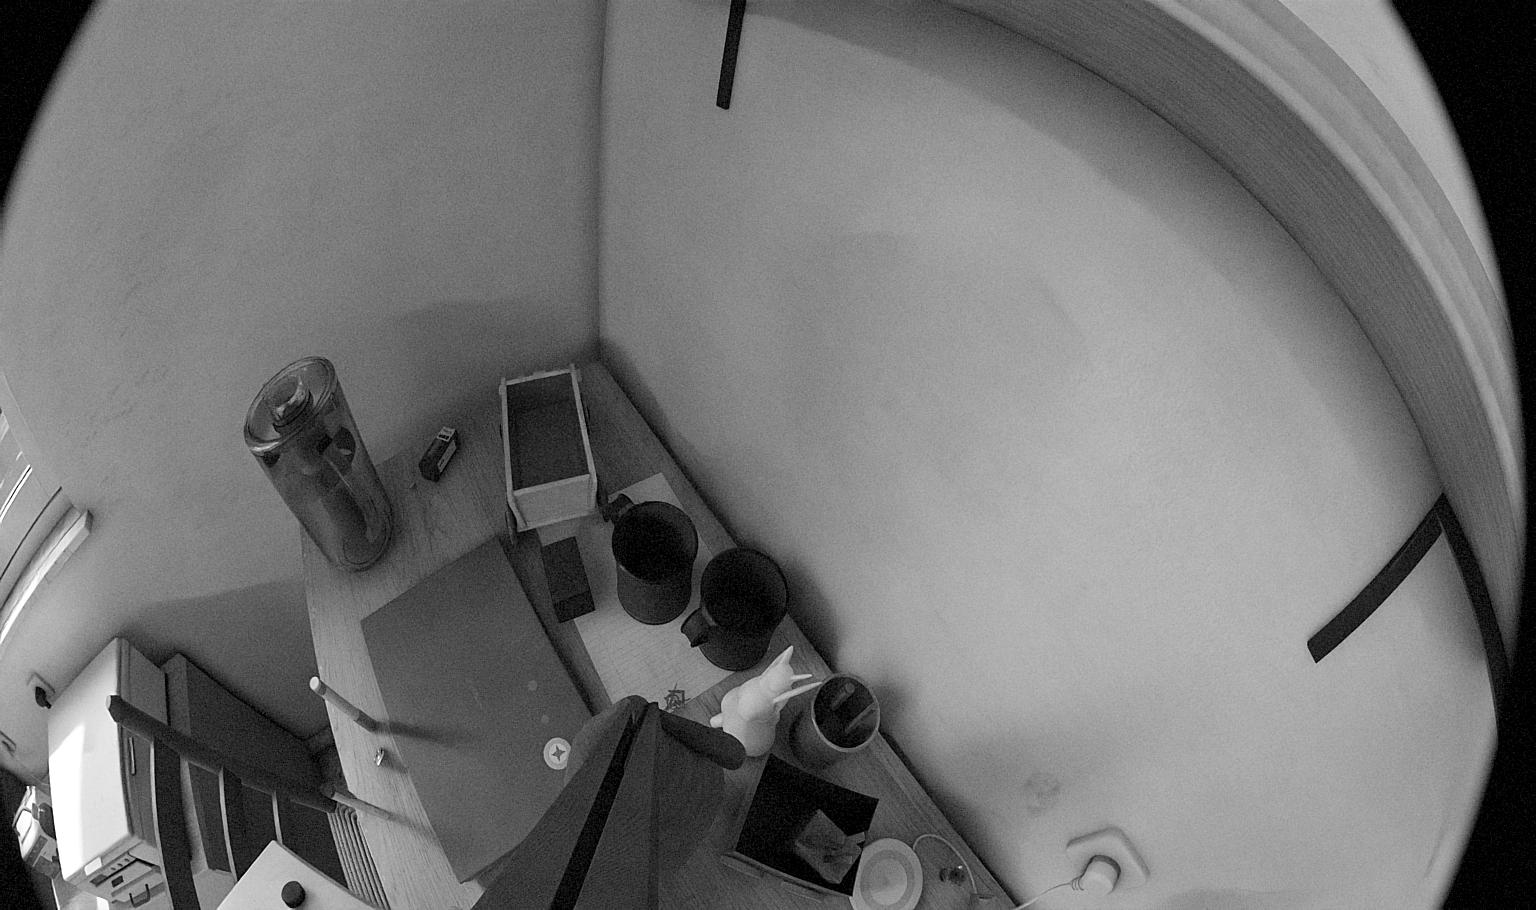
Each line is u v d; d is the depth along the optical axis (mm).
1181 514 223
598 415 796
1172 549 234
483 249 608
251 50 190
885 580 491
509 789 443
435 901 367
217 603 526
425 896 366
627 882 95
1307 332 119
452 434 683
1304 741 149
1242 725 199
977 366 320
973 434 345
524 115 512
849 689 447
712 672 590
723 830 485
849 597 553
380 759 424
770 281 461
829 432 479
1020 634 368
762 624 637
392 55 335
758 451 594
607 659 574
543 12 421
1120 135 172
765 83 355
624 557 631
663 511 603
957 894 464
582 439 630
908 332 359
